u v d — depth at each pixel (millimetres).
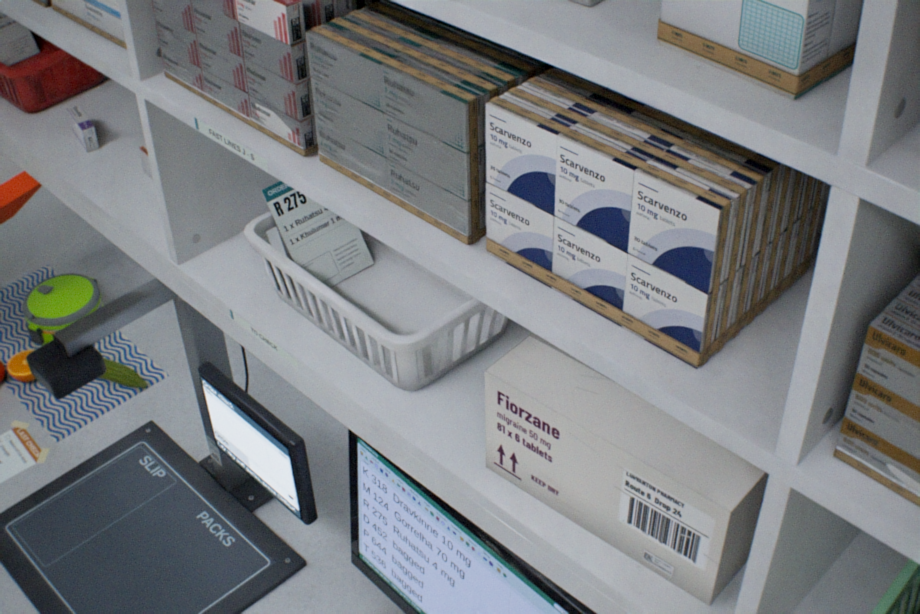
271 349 1273
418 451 1122
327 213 1328
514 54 927
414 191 967
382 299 1307
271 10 991
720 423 773
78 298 1967
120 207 1484
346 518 1662
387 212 992
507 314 900
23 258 2159
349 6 1026
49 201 2151
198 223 1368
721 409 784
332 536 1634
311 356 1233
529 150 839
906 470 695
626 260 818
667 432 948
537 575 1175
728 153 786
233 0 1034
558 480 1019
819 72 655
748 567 823
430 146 920
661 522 943
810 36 630
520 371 1015
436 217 961
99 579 1553
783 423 728
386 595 1474
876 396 689
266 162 1077
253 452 1494
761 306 859
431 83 889
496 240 920
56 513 1654
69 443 1793
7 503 1685
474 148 895
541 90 866
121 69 1242
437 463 1104
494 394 1024
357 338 1190
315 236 1317
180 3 1115
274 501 1691
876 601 945
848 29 662
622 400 981
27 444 1790
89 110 1710
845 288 651
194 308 1477
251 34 1038
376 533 1432
